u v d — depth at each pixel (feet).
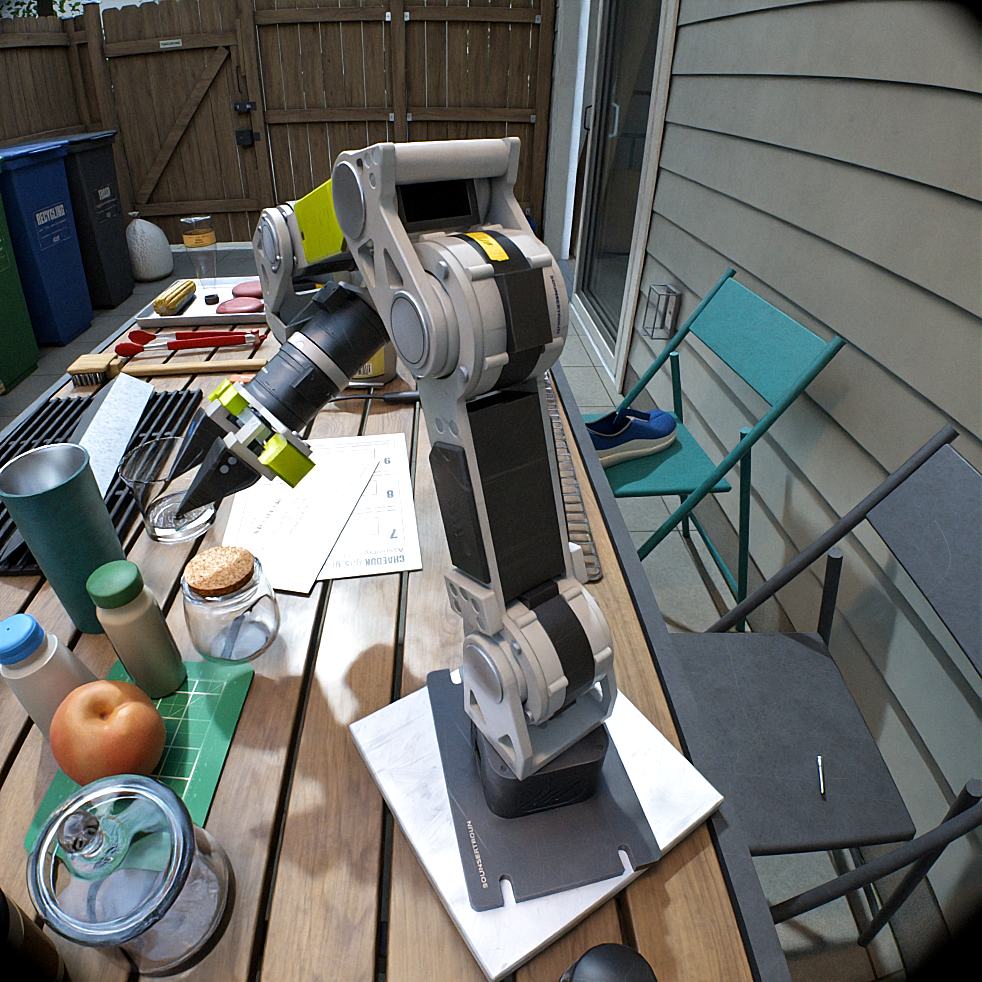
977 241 2.482
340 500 2.294
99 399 2.778
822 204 3.686
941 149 2.621
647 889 1.188
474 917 1.095
